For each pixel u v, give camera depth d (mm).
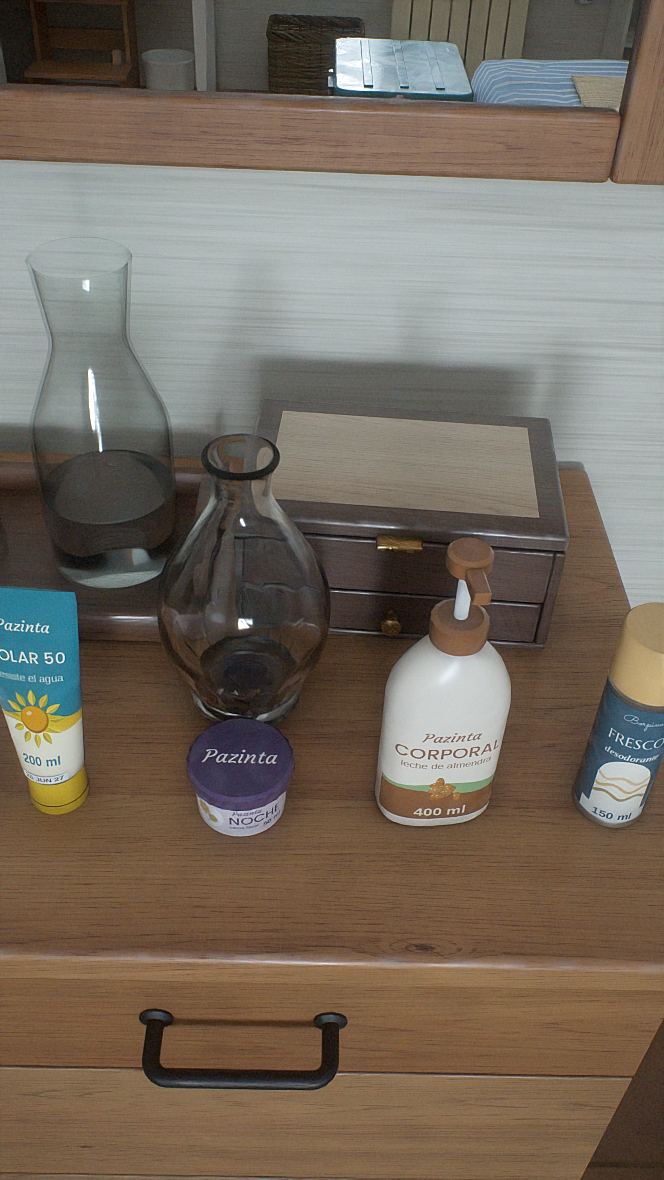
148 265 837
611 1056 685
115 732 689
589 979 581
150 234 820
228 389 912
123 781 659
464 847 630
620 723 592
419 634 764
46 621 551
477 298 855
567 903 604
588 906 603
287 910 593
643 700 572
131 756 674
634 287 849
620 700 584
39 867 608
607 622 791
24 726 591
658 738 593
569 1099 729
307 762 676
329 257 832
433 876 614
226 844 625
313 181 793
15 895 594
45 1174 823
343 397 917
